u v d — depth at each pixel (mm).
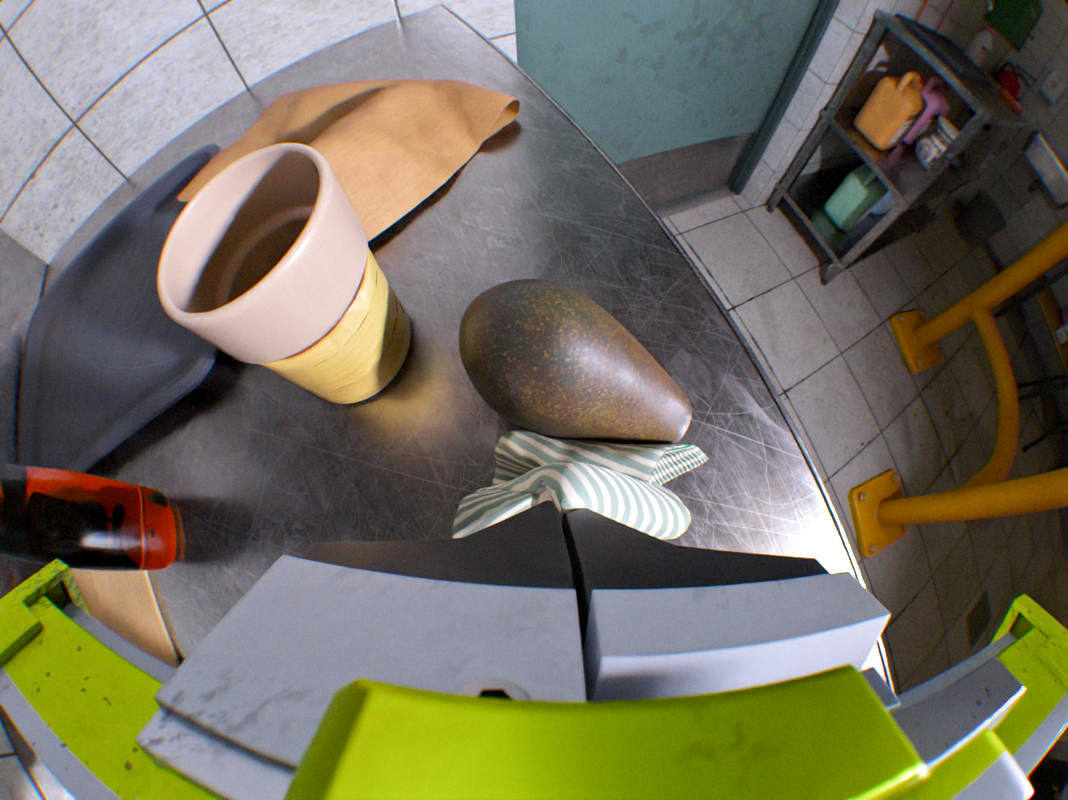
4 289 190
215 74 279
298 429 217
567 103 715
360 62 309
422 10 346
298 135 269
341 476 210
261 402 221
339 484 209
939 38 450
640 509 119
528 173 257
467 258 241
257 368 227
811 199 1147
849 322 1181
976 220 1164
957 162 791
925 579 949
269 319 117
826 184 1170
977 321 808
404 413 218
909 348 1122
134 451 214
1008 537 943
